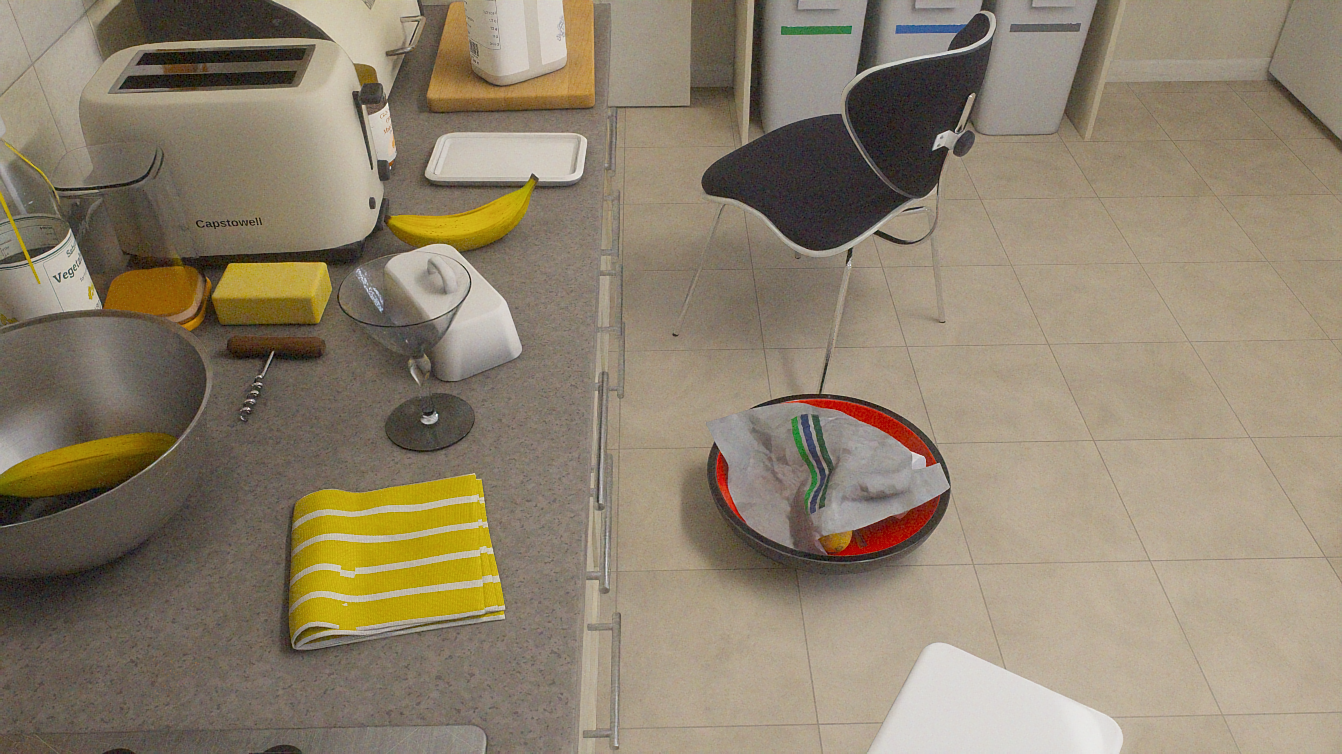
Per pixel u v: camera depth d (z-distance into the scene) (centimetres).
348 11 142.5
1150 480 221.8
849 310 266.7
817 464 206.4
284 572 85.2
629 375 247.7
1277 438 231.3
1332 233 293.2
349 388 102.2
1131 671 186.6
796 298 270.5
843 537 199.0
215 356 105.9
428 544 86.5
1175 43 359.3
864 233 217.8
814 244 217.4
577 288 114.6
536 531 88.4
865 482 195.6
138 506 79.1
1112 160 324.2
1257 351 254.1
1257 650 189.9
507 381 102.9
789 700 182.3
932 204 305.0
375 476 93.3
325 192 112.2
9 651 79.5
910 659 188.6
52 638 80.4
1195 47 360.3
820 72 320.8
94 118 106.0
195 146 107.5
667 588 200.6
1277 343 256.4
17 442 91.4
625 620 195.0
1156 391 243.2
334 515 87.6
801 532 205.5
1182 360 251.6
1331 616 195.5
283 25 132.5
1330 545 208.4
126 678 77.7
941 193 214.3
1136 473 223.4
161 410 93.4
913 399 241.2
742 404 239.9
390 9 154.7
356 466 94.2
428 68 156.6
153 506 80.6
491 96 144.8
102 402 94.0
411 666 78.5
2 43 115.5
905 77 191.6
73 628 81.1
